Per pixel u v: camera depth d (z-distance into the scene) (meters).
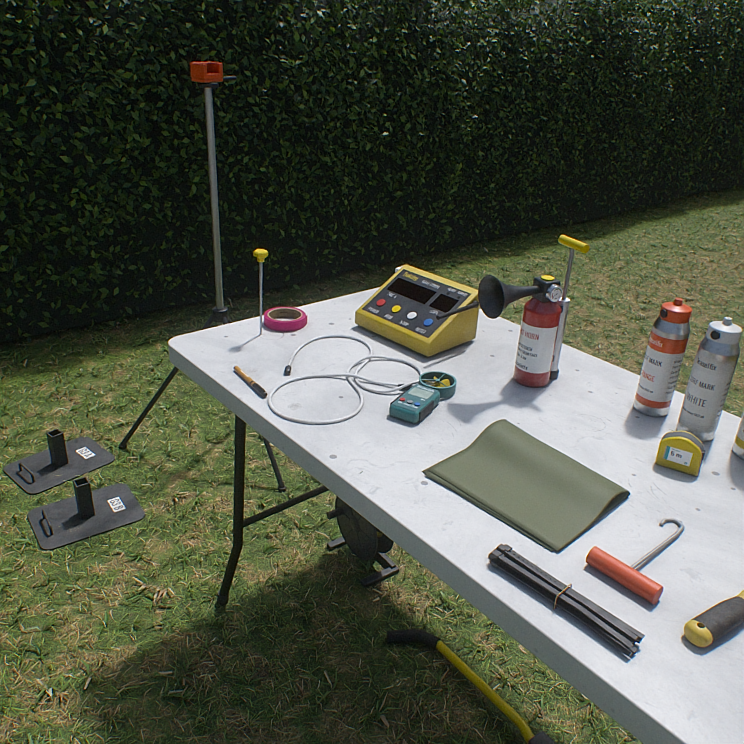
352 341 1.654
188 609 1.870
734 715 0.804
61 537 2.107
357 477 1.173
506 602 0.938
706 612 0.907
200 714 1.613
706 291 4.359
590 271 4.608
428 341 1.569
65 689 1.656
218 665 1.733
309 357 1.568
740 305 4.165
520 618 0.921
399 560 2.075
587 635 0.895
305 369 1.515
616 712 0.834
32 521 2.165
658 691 0.826
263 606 1.908
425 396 1.374
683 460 1.220
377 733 1.591
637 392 1.415
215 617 1.866
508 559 0.983
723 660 0.872
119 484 2.348
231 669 1.724
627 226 5.643
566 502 1.120
